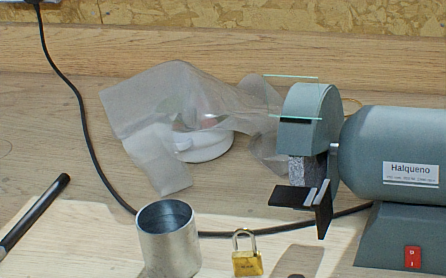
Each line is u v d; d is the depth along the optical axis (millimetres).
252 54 1861
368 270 1448
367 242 1427
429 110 1378
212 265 1503
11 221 1656
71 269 1538
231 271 1487
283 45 1831
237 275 1473
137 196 1665
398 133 1355
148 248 1461
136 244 1566
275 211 1586
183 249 1459
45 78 2022
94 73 1998
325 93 1404
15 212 1674
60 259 1561
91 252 1565
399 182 1359
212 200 1630
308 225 1548
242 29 1858
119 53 1953
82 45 1971
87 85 1977
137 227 1458
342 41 1788
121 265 1531
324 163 1481
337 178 1496
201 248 1538
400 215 1392
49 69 2028
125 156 1763
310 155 1363
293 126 1375
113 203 1659
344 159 1385
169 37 1898
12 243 1595
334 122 1458
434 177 1338
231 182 1662
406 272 1434
